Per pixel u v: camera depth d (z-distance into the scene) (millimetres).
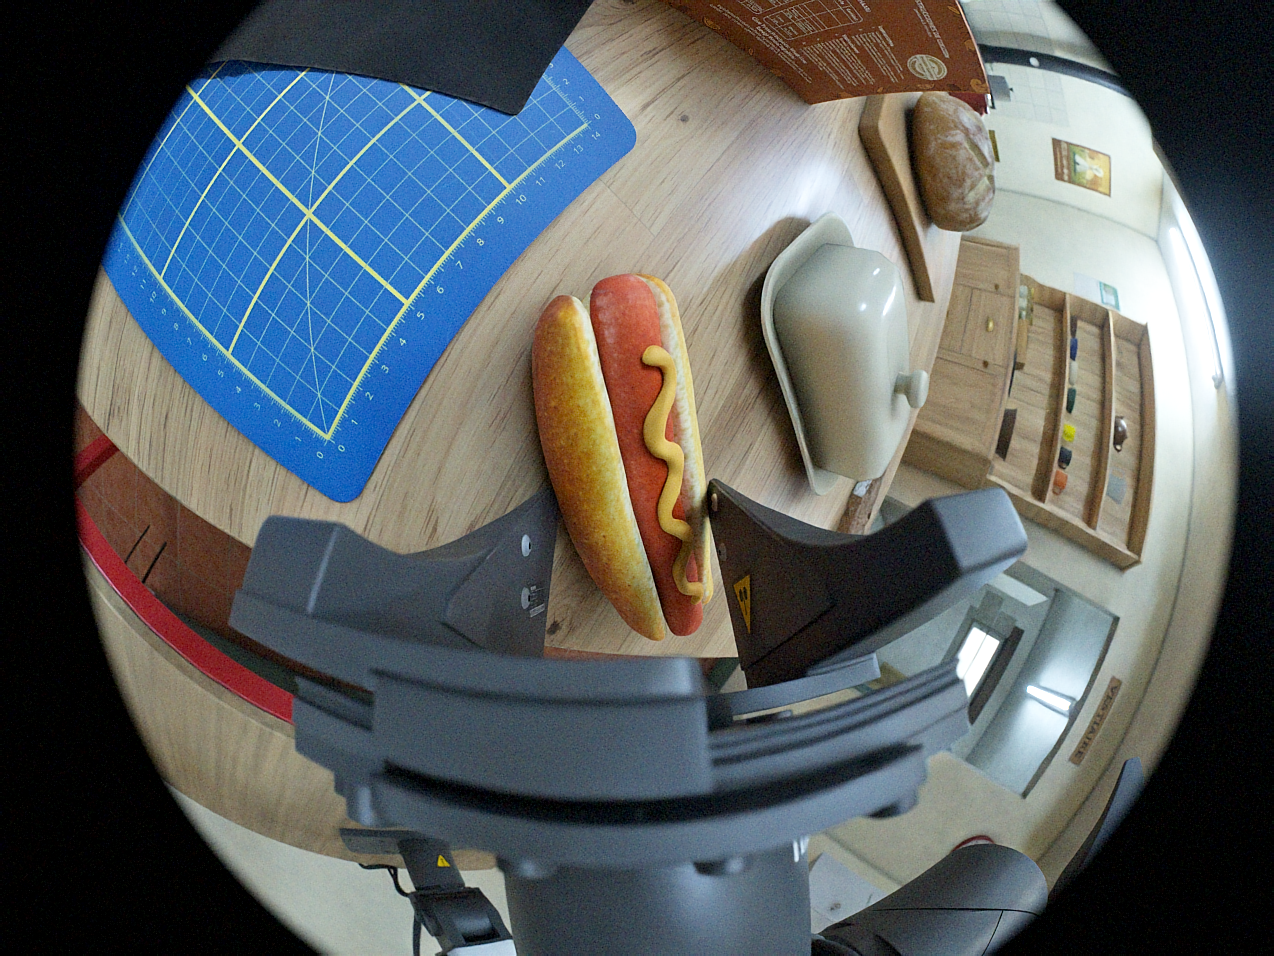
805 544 70
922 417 1411
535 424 139
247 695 101
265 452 73
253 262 53
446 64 64
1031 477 1201
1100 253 911
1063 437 1031
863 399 187
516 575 93
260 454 73
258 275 56
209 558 398
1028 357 1350
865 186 227
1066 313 1073
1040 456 1187
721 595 260
